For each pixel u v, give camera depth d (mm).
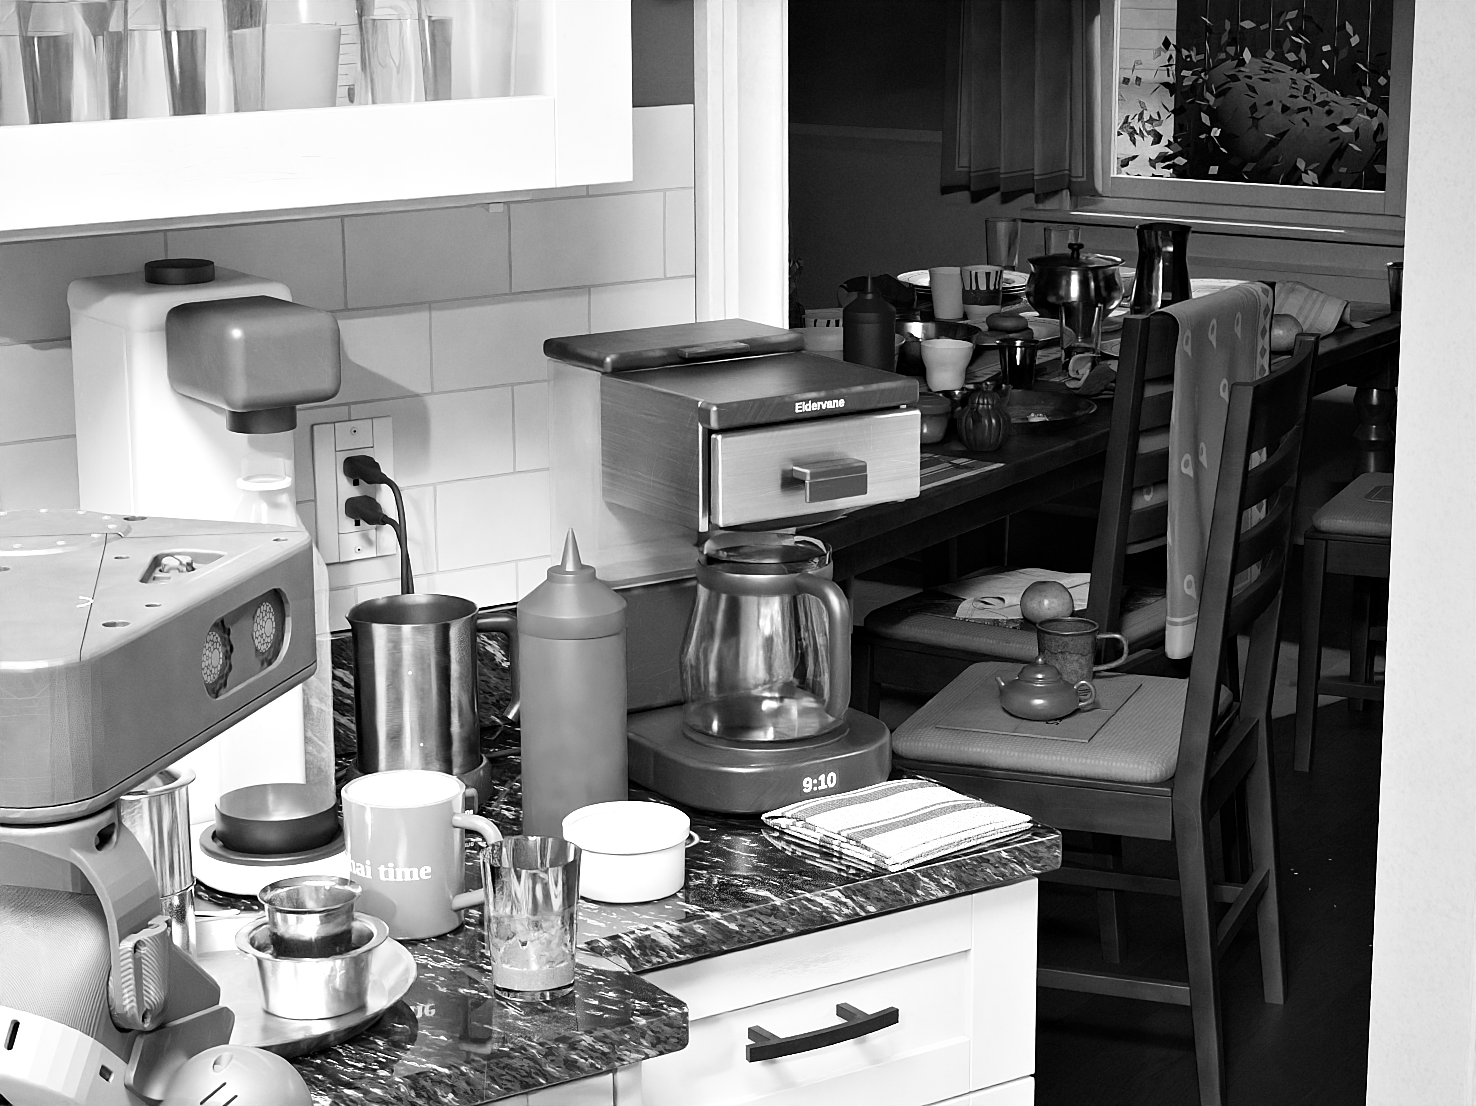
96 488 2227
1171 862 5004
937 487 4230
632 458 2325
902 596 6755
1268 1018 4345
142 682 932
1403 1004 3447
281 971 1914
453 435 2502
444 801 2054
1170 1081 4128
